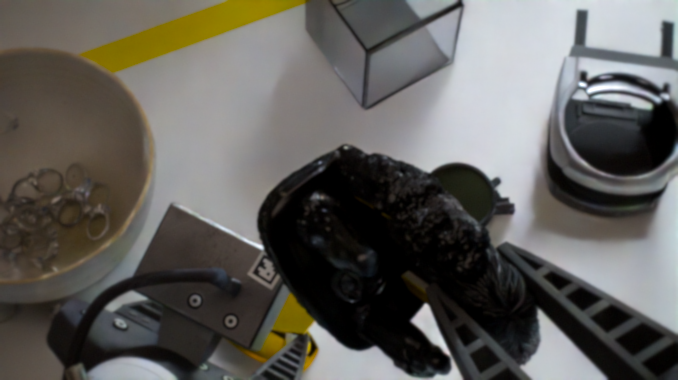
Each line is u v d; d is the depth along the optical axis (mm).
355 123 905
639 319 439
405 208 466
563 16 946
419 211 466
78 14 938
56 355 658
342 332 562
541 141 902
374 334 547
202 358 619
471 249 456
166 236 613
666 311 851
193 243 611
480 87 919
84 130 860
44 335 834
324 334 839
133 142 833
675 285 858
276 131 901
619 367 434
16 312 840
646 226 876
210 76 918
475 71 925
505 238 870
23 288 751
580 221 877
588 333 444
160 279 574
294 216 537
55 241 841
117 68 919
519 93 918
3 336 833
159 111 905
